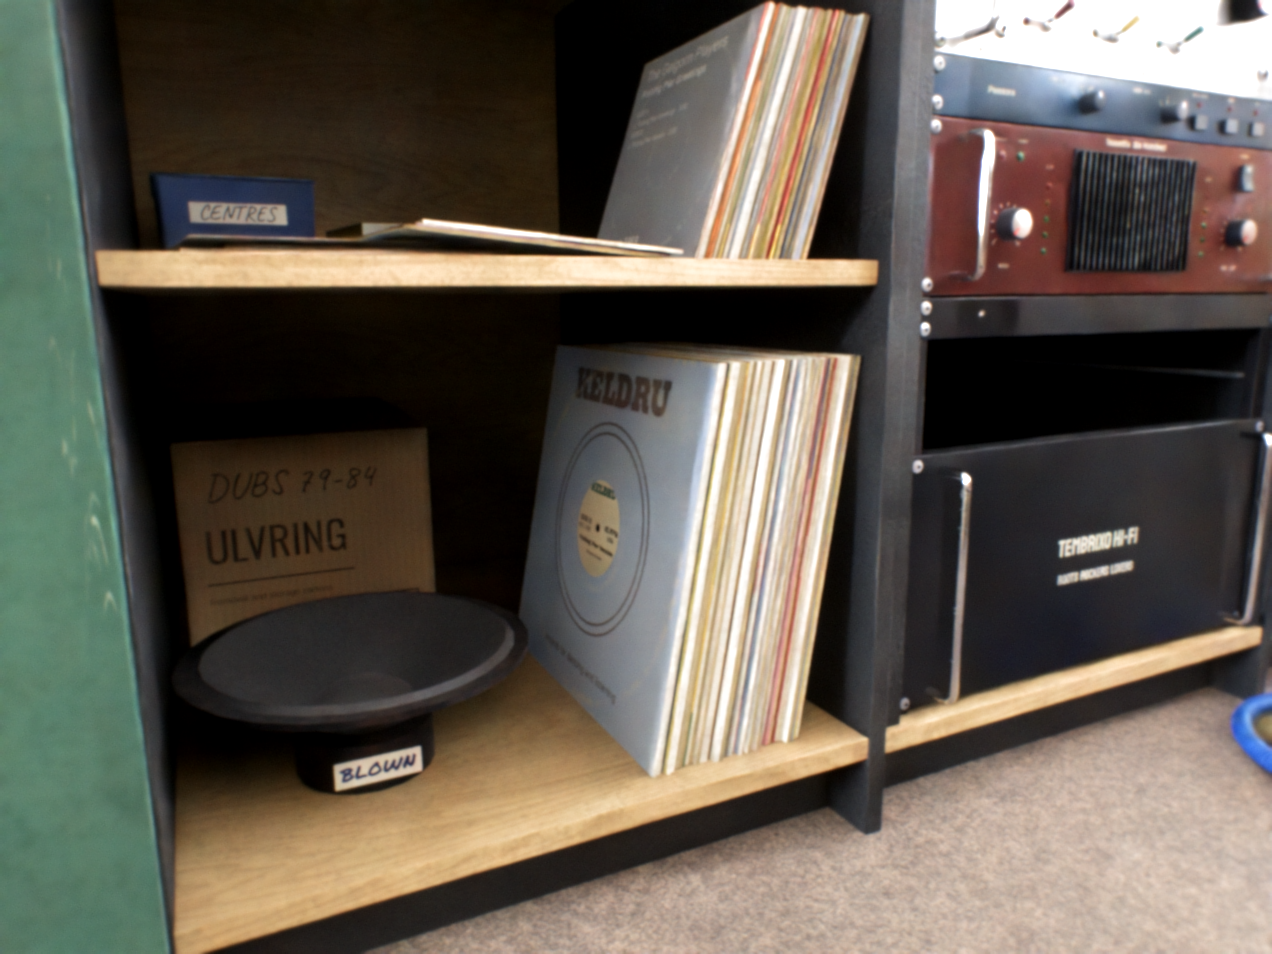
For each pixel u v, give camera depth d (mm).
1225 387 975
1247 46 813
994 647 798
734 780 676
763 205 636
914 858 716
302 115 1059
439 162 1137
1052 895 670
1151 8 751
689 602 665
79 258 421
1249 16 791
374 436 827
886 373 673
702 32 856
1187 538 898
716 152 628
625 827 639
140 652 480
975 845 732
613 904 665
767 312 803
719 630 678
